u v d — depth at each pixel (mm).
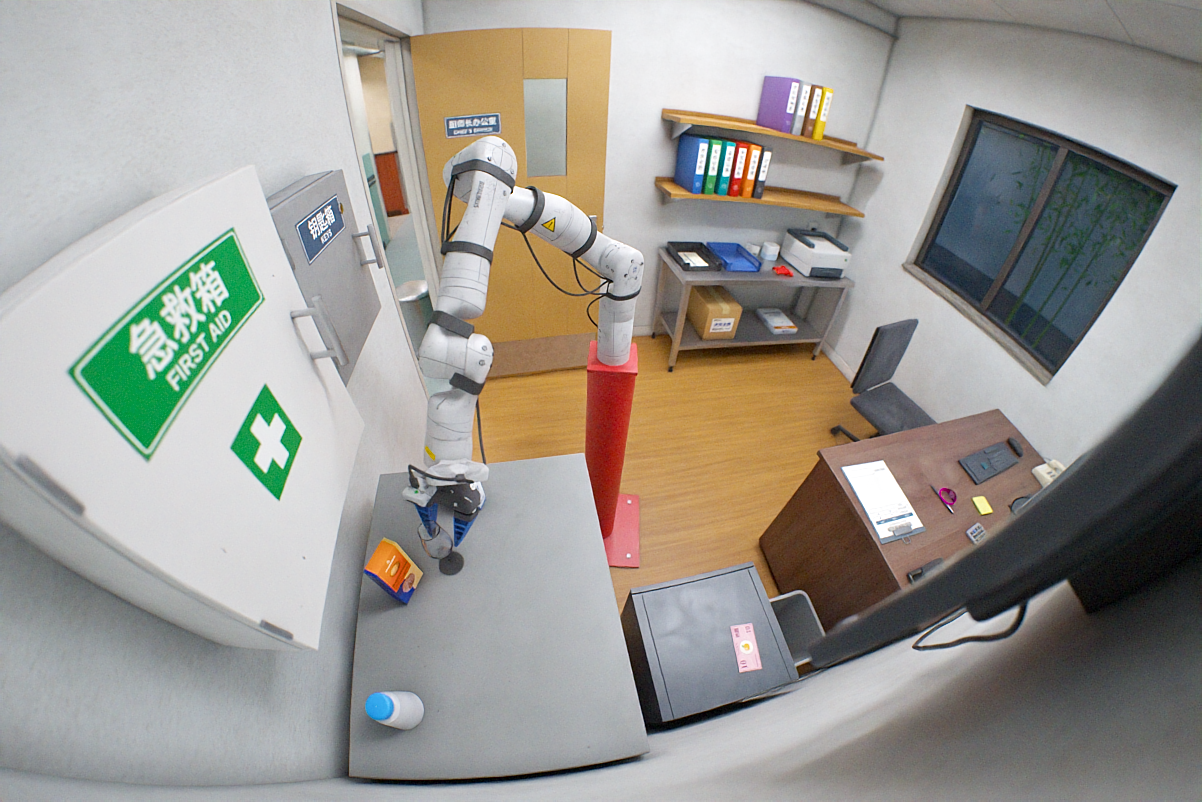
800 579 1425
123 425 157
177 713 213
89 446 129
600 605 623
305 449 396
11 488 88
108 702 146
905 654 562
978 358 1635
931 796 83
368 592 605
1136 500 86
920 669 350
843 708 351
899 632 146
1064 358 1183
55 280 103
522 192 643
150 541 166
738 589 1090
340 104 699
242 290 291
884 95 1792
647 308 2856
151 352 184
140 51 178
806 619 1291
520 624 592
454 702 491
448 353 497
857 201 2323
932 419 1800
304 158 584
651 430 2307
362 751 413
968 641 233
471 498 580
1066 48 665
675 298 2833
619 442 1274
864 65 1681
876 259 2281
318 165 642
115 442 149
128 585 180
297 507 361
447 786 396
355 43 2852
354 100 3089
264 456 316
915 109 1617
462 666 533
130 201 228
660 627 1011
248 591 255
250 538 275
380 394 1003
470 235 508
